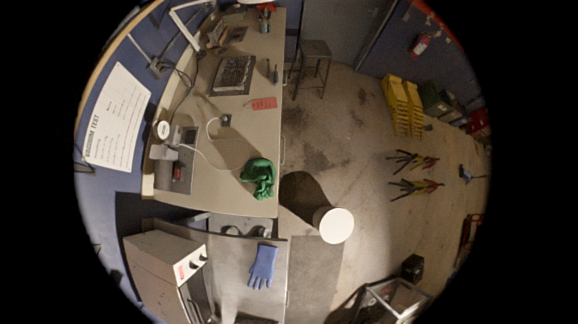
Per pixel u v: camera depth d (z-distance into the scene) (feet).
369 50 4.629
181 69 2.292
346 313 3.656
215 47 2.483
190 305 0.888
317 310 3.746
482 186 5.061
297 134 5.247
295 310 3.754
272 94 2.250
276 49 2.496
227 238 1.783
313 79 5.806
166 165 1.663
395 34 3.253
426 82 5.022
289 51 5.303
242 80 2.158
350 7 3.070
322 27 4.276
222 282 1.610
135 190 1.476
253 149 2.055
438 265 3.880
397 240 4.458
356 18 3.488
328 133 5.297
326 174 4.984
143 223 1.491
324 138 5.251
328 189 4.879
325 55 3.536
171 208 2.396
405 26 2.668
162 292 0.807
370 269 4.203
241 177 1.940
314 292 3.988
